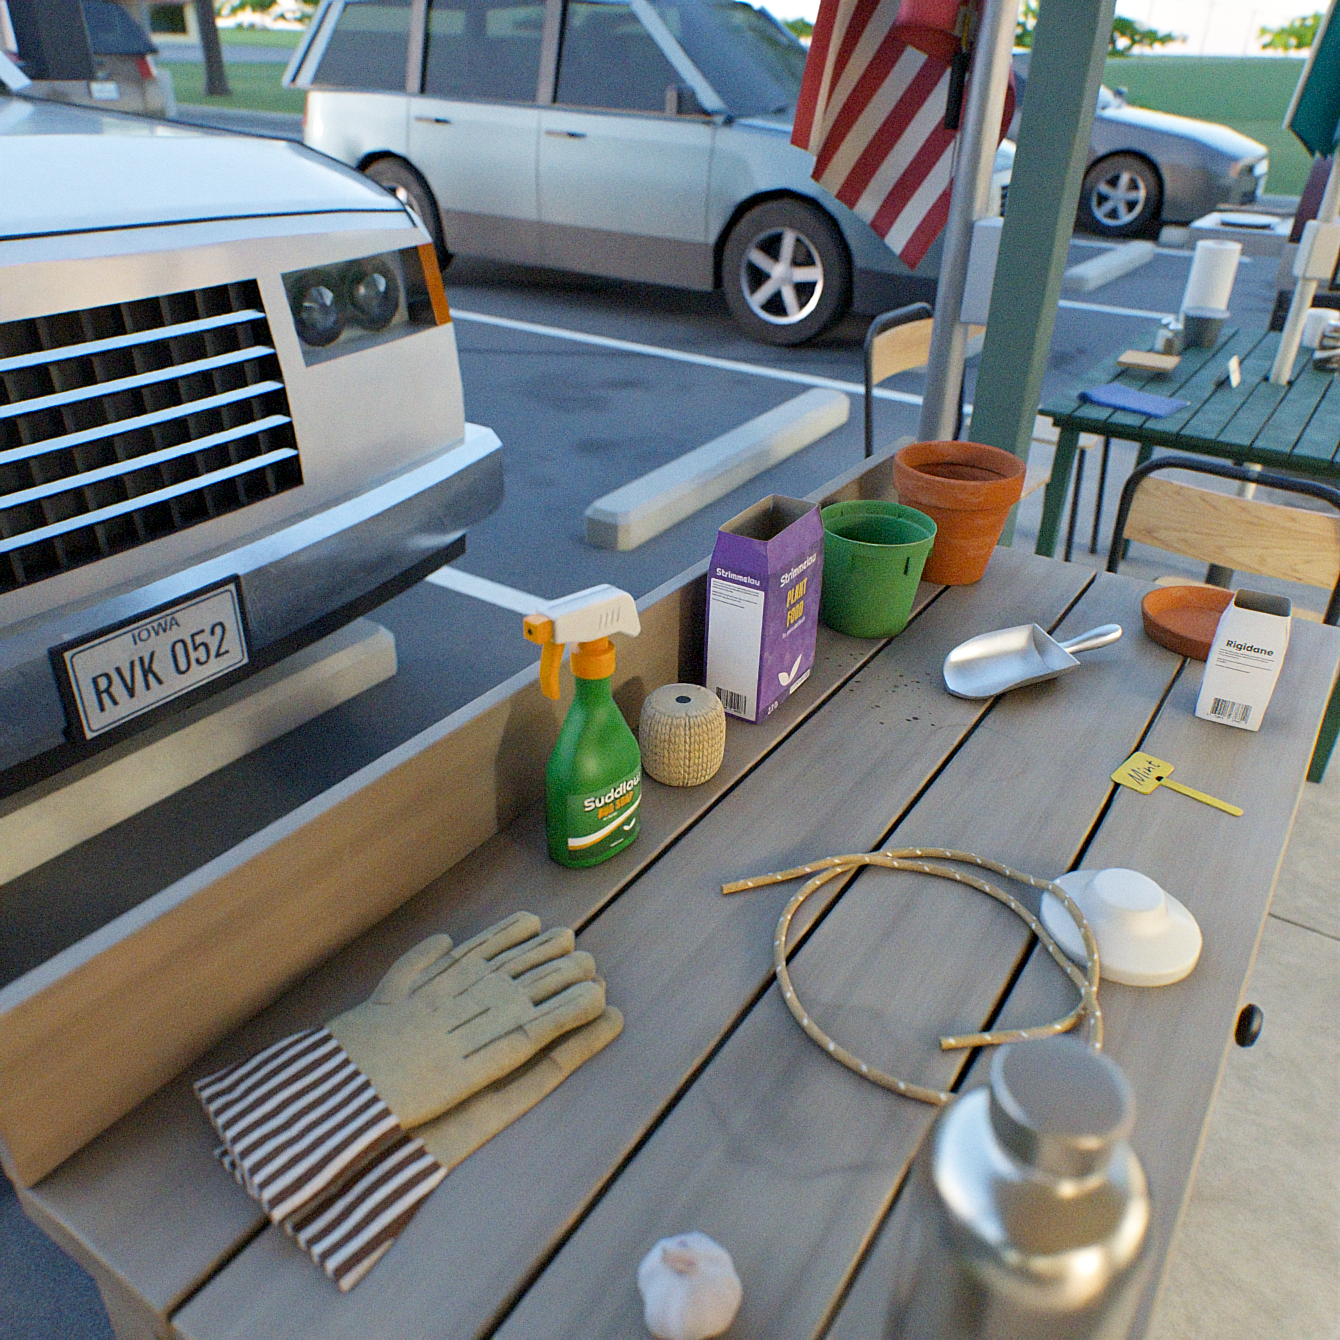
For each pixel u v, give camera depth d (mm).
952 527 1303
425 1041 689
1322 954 2045
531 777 928
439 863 855
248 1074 667
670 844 912
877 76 2160
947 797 971
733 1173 643
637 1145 664
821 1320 572
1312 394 2622
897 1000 762
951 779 995
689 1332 538
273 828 717
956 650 1150
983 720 1086
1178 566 3578
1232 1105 1746
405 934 806
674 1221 616
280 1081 660
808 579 1068
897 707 1101
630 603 810
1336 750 2648
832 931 820
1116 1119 366
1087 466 4422
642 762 985
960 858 892
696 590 1077
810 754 1024
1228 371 2797
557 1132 664
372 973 772
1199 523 1905
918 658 1191
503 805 906
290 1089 656
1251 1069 1809
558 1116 674
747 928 820
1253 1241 1548
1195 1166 658
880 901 850
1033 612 1296
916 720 1081
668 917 828
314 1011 741
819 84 1988
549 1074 694
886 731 1062
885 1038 733
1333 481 4331
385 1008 712
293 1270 587
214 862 687
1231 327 3249
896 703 1108
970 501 1273
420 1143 648
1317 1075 1802
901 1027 742
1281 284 4001
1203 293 3133
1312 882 2222
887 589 1189
